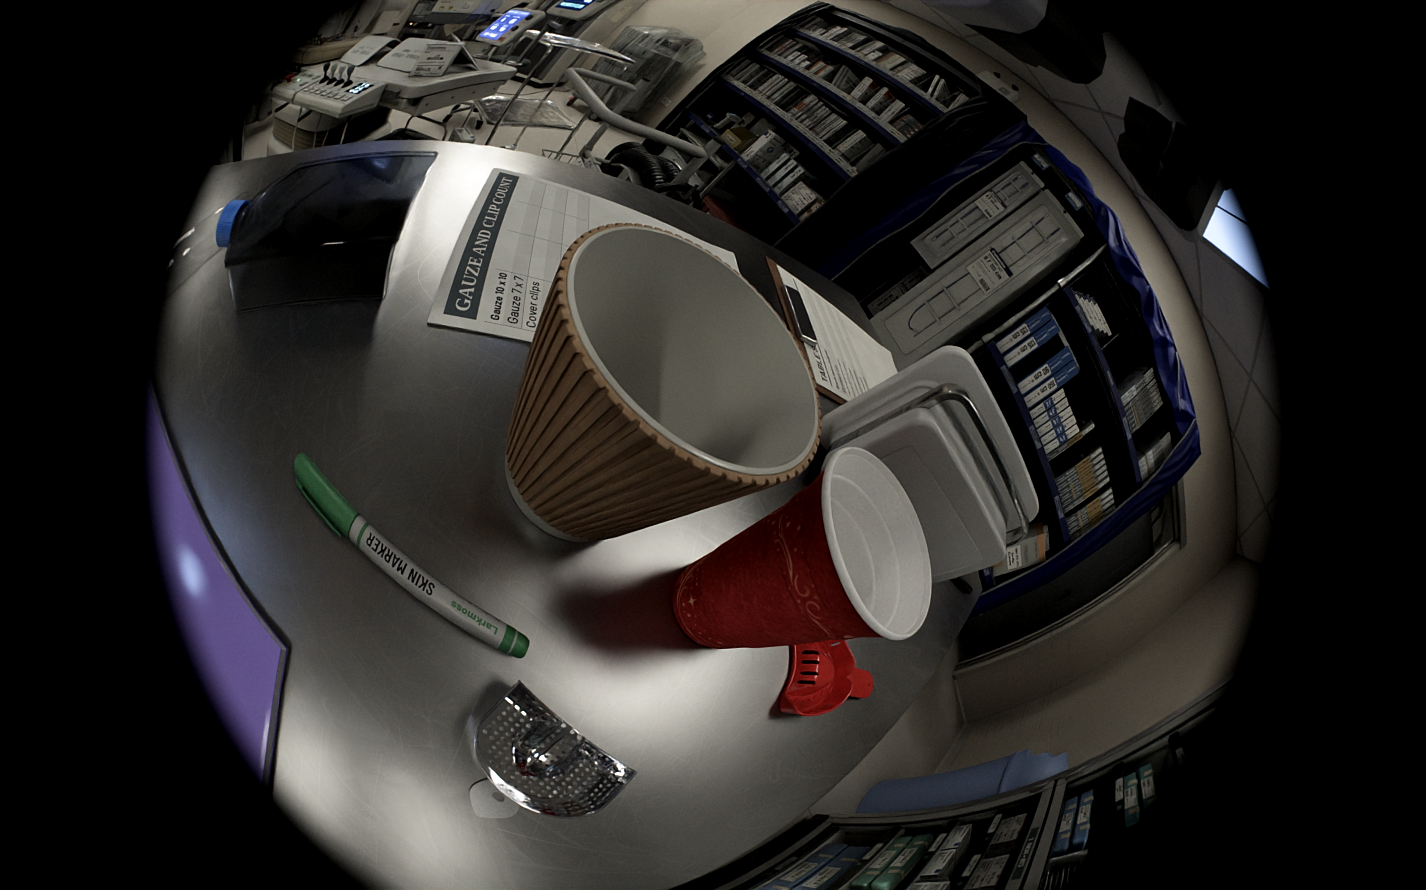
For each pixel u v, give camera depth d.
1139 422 0.776
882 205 1.356
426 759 0.074
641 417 0.092
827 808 1.006
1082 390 1.356
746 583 0.155
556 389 0.103
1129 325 0.945
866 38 1.045
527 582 0.156
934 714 1.763
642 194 0.398
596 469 0.113
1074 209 0.815
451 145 0.232
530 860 0.062
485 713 0.110
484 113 0.955
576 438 0.106
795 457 0.126
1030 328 1.120
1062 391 1.060
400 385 0.149
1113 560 1.455
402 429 0.143
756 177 1.723
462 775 0.081
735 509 0.261
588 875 0.071
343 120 0.303
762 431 0.163
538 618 0.151
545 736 0.114
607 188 0.358
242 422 0.058
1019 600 2.053
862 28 1.121
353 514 0.101
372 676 0.080
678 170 0.808
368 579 0.103
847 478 0.173
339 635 0.077
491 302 0.206
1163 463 0.631
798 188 1.635
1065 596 1.734
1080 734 0.700
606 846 0.092
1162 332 0.553
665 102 2.885
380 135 0.582
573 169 0.338
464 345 0.184
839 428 0.341
